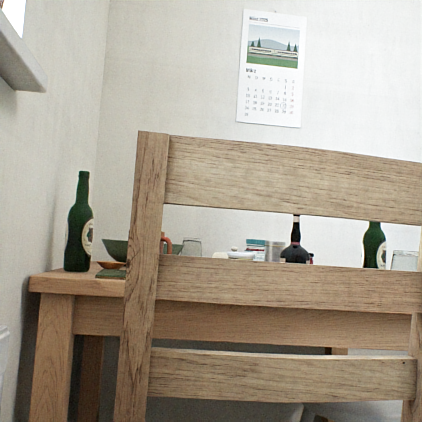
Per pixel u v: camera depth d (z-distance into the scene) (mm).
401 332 954
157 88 1627
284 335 927
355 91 1708
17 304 829
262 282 521
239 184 511
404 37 1743
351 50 1716
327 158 525
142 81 1623
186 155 509
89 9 1273
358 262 1669
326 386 541
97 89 1513
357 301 543
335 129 1690
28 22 766
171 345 1578
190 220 1612
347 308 539
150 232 499
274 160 516
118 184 1592
